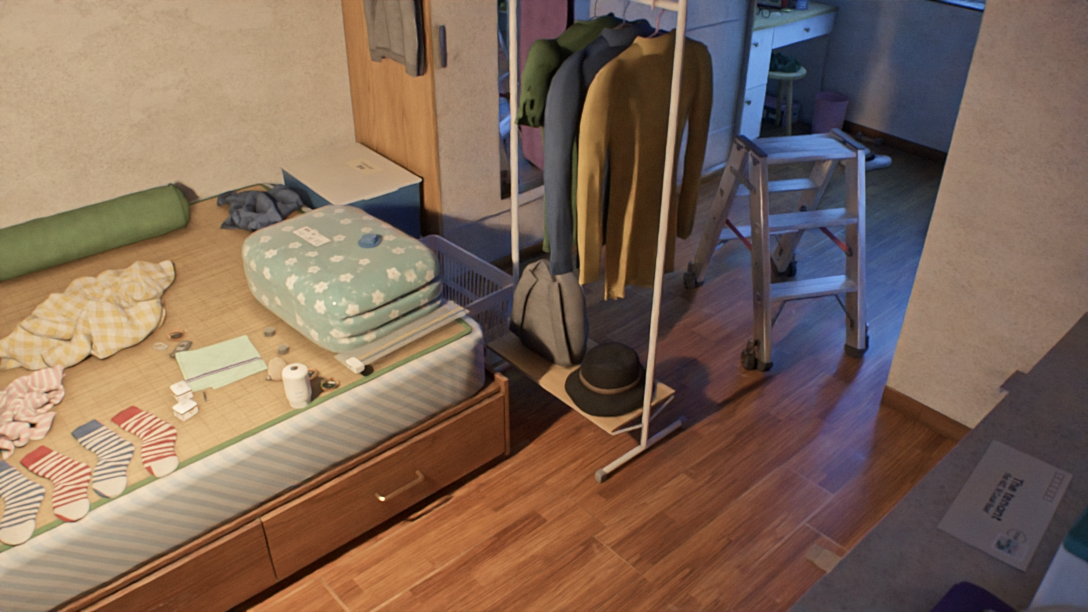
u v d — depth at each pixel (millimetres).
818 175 3316
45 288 2648
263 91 3306
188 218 2968
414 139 3315
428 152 3272
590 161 2128
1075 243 2319
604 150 2131
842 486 2662
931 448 2814
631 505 2588
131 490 1901
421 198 3436
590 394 2700
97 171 2991
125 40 2871
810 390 3079
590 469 2721
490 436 2628
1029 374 1294
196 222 3046
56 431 2067
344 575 2343
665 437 2855
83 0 2724
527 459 2757
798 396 3049
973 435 1171
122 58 2890
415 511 2555
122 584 1934
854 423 2923
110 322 2324
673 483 2670
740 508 2580
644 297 3610
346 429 2233
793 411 2977
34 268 2691
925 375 2846
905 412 2952
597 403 2683
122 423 2087
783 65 4982
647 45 2073
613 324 3432
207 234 2967
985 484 1087
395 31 2998
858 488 2654
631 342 3326
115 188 3062
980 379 2694
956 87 4691
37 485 1895
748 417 2947
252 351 2363
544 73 2190
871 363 3224
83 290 2447
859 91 5155
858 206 3074
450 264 3545
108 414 2128
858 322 3166
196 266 2774
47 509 1843
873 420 2937
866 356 3263
